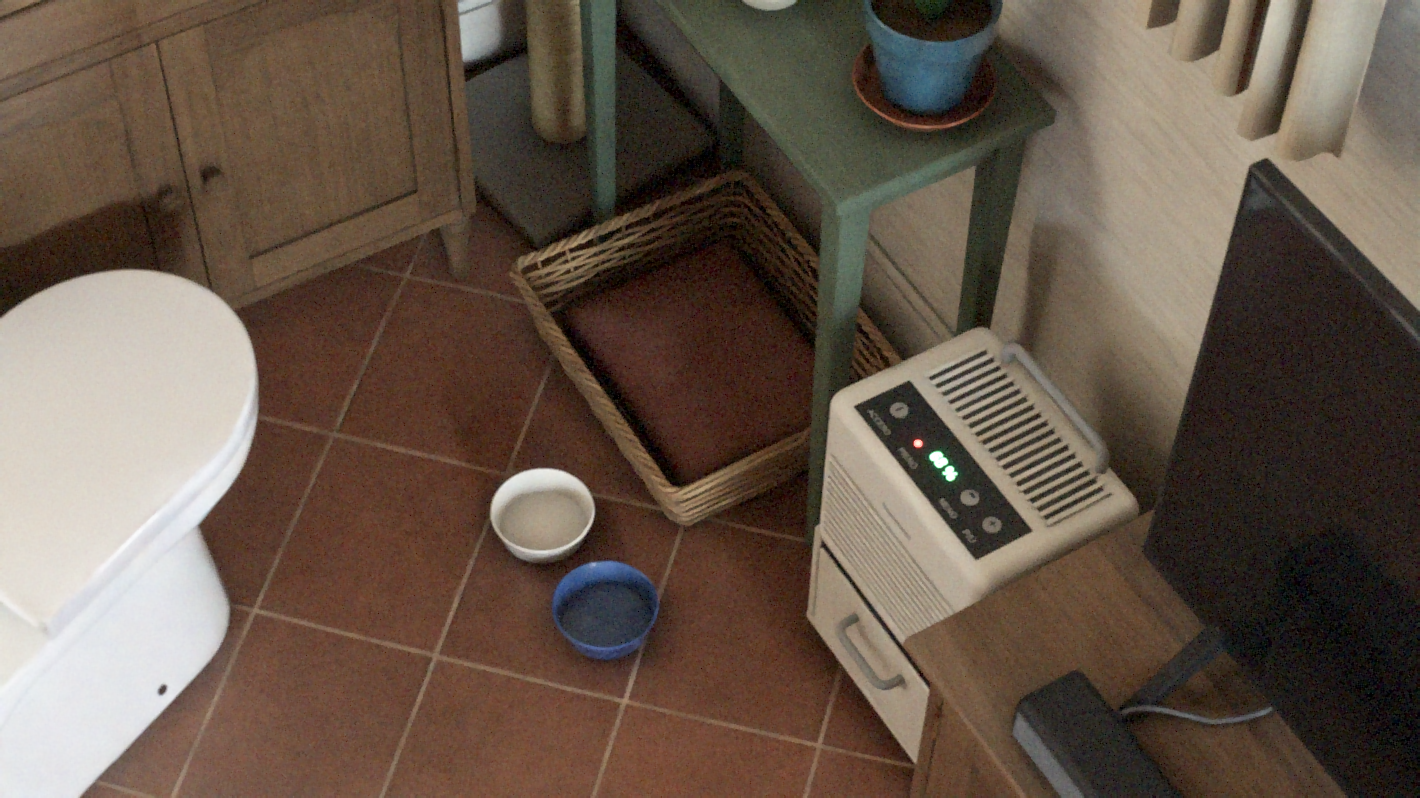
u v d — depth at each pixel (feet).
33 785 8.540
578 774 9.037
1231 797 7.009
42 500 8.087
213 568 9.271
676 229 10.712
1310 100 6.412
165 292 8.777
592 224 10.721
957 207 9.571
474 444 10.134
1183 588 7.235
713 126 11.483
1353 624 6.403
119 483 8.156
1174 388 8.553
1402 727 6.363
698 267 10.568
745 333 10.274
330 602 9.544
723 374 10.114
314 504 9.880
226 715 9.144
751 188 10.673
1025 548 7.876
